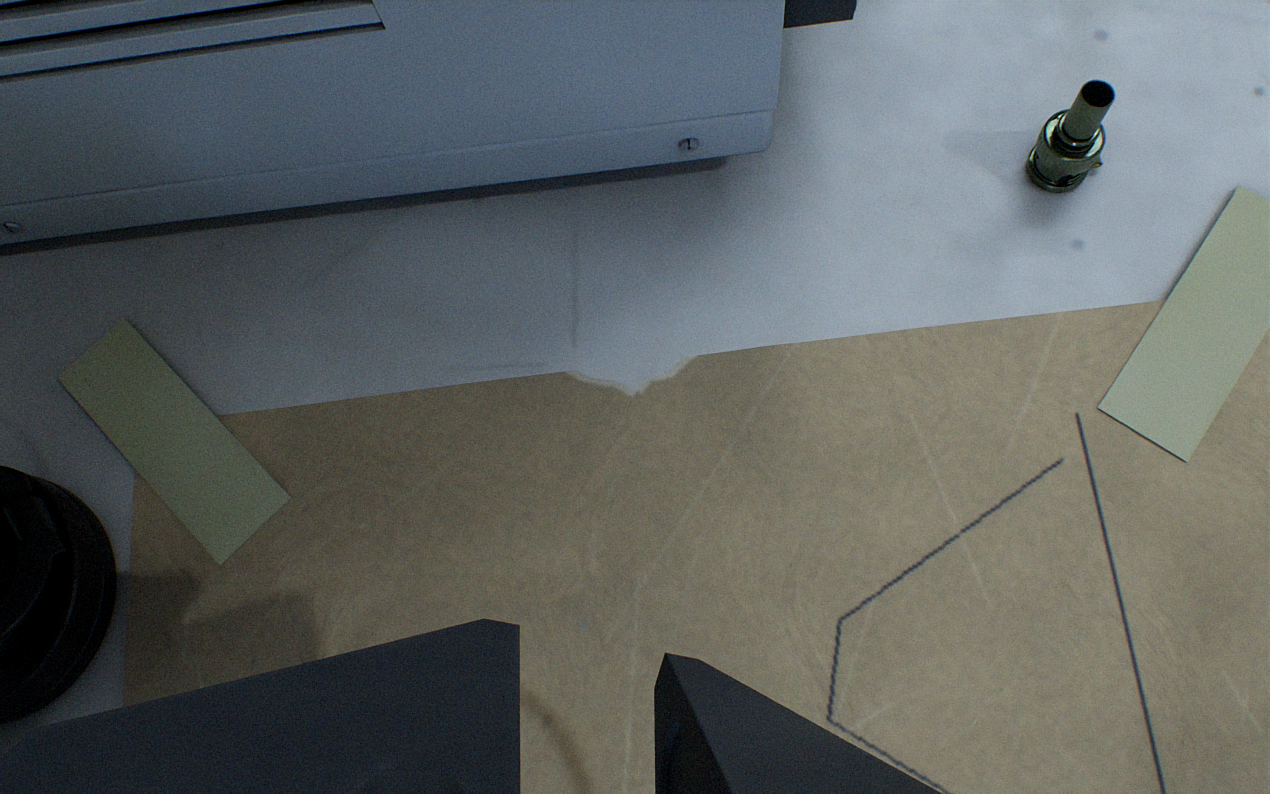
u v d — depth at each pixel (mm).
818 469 239
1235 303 242
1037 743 218
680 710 105
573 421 247
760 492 239
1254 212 248
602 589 236
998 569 229
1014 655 224
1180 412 235
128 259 273
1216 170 253
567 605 235
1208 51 263
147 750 67
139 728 70
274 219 273
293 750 72
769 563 234
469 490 245
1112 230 251
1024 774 217
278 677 85
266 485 250
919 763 219
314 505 248
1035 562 229
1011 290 249
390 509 246
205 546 246
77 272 273
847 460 239
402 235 268
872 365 244
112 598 243
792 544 235
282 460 252
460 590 238
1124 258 249
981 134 262
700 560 236
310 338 262
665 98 226
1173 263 247
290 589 242
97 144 224
